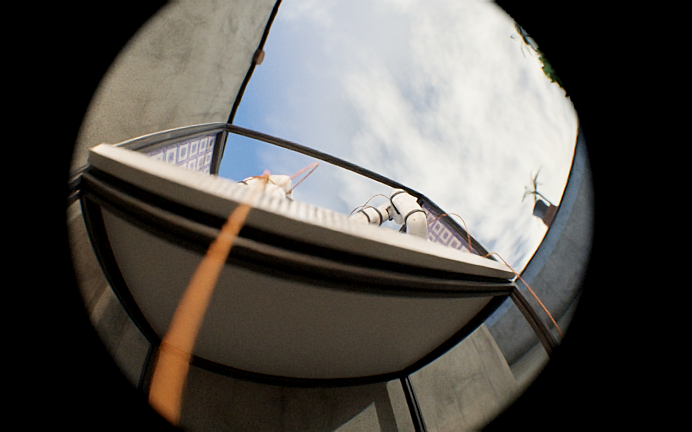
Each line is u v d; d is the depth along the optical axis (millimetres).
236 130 864
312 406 566
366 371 649
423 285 282
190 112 1162
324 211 271
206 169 872
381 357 560
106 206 147
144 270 264
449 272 338
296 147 952
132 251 239
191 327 370
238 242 204
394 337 471
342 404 606
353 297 338
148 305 325
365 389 710
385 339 467
